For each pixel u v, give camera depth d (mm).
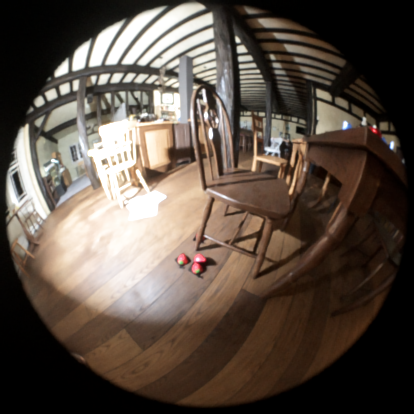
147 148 1654
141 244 751
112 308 317
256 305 406
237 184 499
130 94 2266
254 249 714
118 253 654
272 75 1514
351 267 324
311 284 406
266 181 536
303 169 527
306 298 346
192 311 405
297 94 2073
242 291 486
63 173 2167
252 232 845
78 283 334
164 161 2042
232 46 317
